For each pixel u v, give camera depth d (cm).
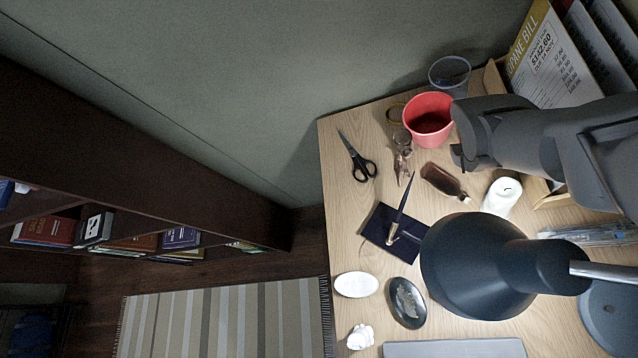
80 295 213.8
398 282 55.9
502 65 59.5
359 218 66.4
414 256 56.9
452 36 60.2
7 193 83.6
